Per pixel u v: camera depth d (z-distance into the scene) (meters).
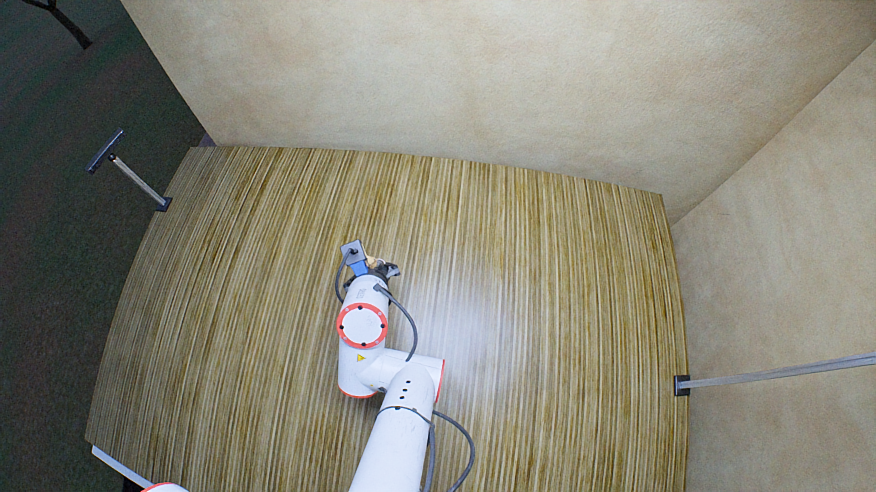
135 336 0.714
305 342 0.746
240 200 0.929
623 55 0.632
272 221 0.895
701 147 0.840
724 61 0.545
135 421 0.602
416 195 0.939
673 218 1.262
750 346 0.759
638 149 0.923
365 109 0.917
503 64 0.730
